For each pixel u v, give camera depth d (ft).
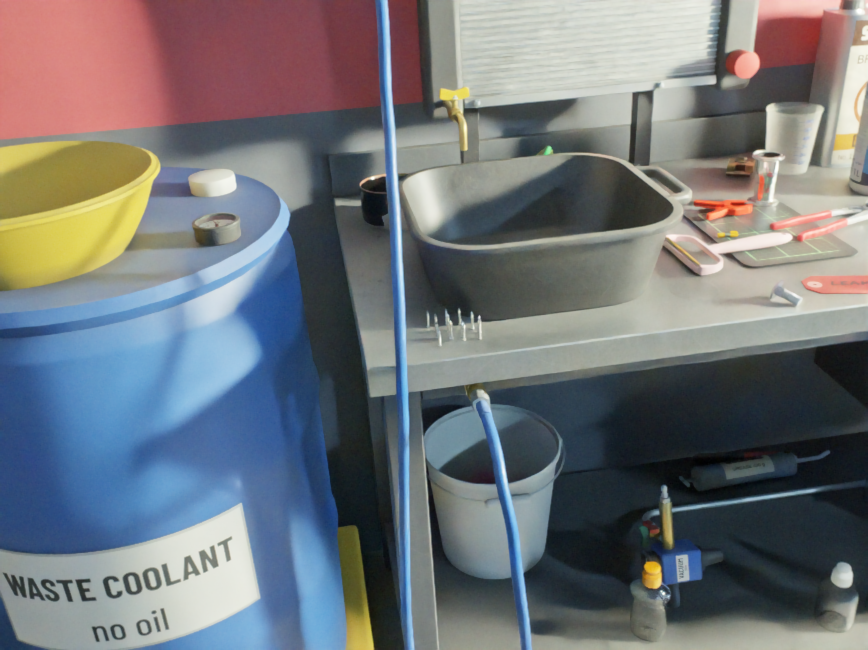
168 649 4.051
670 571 5.260
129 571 3.798
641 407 6.590
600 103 5.446
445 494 5.443
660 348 3.655
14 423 3.425
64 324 3.268
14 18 4.691
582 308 3.813
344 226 4.913
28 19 4.703
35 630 3.985
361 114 5.225
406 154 5.323
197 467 3.733
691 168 5.486
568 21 4.614
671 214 3.720
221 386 3.690
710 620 5.296
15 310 3.266
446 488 5.400
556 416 6.495
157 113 5.028
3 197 4.046
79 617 3.889
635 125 5.122
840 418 6.969
